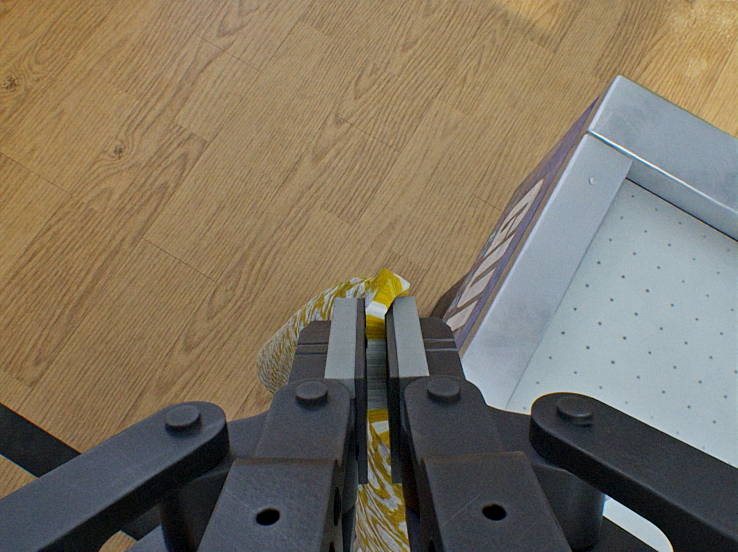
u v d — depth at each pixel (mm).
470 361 477
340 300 129
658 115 536
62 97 1347
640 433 81
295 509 63
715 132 537
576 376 516
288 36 1418
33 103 1339
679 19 1503
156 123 1349
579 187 516
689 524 68
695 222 555
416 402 90
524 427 91
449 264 1325
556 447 82
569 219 509
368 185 1352
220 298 1275
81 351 1232
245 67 1394
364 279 176
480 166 1381
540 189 596
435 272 1319
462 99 1414
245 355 1253
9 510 71
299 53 1411
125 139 1336
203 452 82
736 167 531
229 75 1387
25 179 1301
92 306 1253
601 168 521
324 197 1339
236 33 1411
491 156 1388
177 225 1302
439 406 88
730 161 531
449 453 78
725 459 510
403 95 1406
